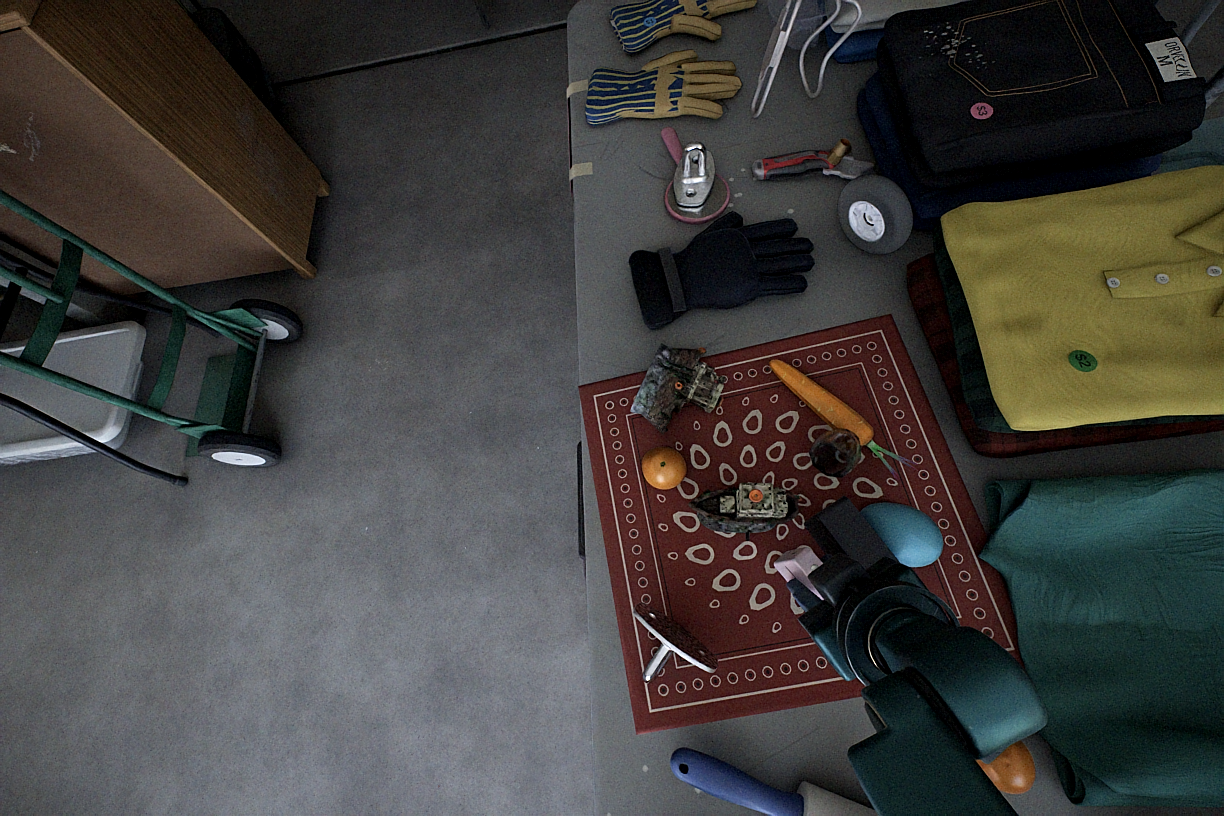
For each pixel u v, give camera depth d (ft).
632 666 1.760
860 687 1.636
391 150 6.303
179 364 5.714
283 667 4.421
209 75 4.633
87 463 5.465
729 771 1.523
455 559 4.495
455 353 5.193
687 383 1.944
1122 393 1.454
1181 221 1.579
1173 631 1.513
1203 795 1.305
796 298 2.116
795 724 1.632
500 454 4.754
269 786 4.124
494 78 6.437
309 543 4.762
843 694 1.637
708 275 2.087
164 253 5.280
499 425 4.852
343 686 4.289
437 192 5.954
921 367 1.942
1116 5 1.884
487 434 4.841
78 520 5.246
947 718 0.744
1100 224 1.614
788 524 1.831
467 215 5.768
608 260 2.323
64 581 5.038
